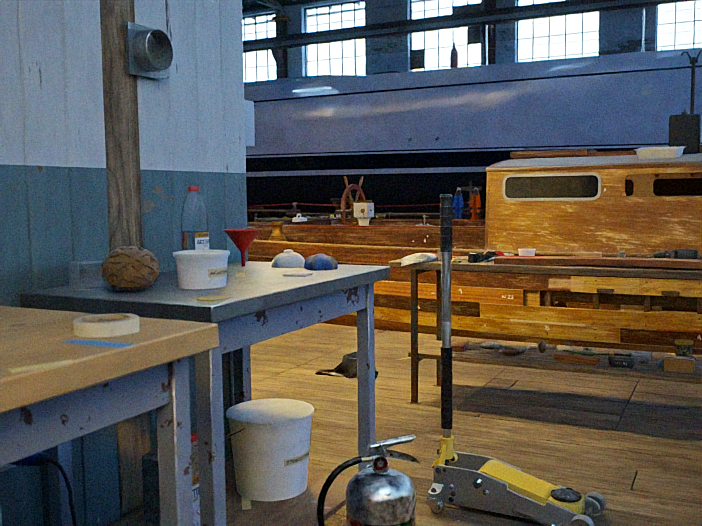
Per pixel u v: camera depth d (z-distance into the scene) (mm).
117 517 2219
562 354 3768
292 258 2441
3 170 1836
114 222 2174
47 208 1959
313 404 4000
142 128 2267
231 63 2659
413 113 13671
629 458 3128
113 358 1146
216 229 2609
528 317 5633
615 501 2696
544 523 2420
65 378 1063
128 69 2181
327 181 14733
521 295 5630
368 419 2438
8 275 1858
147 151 2289
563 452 3211
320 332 6104
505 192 6338
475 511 2627
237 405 2441
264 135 14709
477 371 4698
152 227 2319
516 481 2566
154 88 2309
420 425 3613
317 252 6513
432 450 3257
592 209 6001
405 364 4917
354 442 3376
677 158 5935
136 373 1263
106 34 2125
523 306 5633
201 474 1710
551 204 6144
